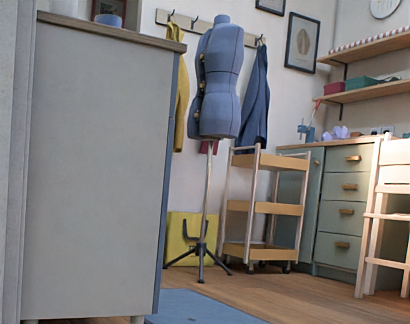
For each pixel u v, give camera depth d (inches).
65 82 40.35
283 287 94.77
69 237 42.57
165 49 43.59
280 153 120.33
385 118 115.29
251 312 70.54
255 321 64.17
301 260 116.50
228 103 91.69
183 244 113.64
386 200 90.81
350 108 125.63
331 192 108.84
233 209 113.53
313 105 131.68
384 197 90.44
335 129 113.87
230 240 126.82
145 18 107.98
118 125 42.85
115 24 47.68
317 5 127.30
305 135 132.05
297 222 118.43
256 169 104.94
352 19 124.94
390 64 113.92
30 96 37.22
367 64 120.42
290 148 121.00
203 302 74.00
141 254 45.74
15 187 37.59
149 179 44.89
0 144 34.74
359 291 87.91
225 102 91.61
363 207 100.30
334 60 124.44
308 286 98.23
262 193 128.85
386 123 115.01
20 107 36.81
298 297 85.16
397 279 101.66
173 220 111.43
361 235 100.64
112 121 42.56
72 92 40.72
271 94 125.28
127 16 144.17
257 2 118.34
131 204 44.53
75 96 40.87
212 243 116.97
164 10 108.80
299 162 109.13
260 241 131.02
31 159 40.18
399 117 111.58
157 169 45.08
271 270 118.95
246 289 89.53
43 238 41.62
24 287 41.59
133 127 43.46
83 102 41.24
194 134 98.73
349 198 103.89
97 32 40.45
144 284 46.36
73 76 40.54
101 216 43.50
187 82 111.16
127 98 42.81
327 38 130.34
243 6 117.91
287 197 122.07
